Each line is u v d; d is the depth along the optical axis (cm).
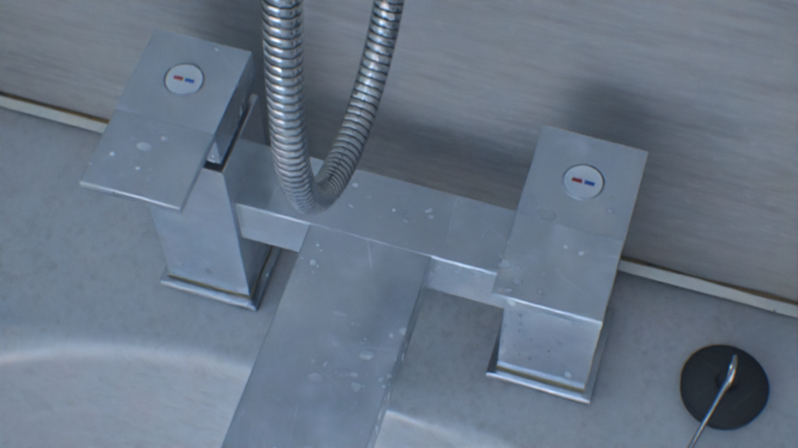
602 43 59.3
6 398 74.0
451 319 72.5
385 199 65.1
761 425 69.4
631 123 63.5
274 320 61.9
